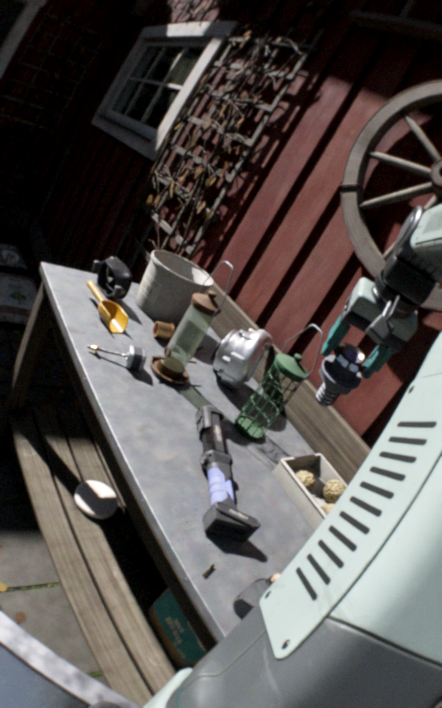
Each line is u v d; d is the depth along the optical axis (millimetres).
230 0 1719
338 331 570
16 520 1351
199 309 962
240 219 1487
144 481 717
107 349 1017
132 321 1211
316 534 158
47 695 258
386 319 447
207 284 1352
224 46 1665
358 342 1075
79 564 1086
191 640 902
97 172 2493
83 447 1509
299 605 123
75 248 2557
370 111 1074
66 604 1173
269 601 146
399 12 969
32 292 2553
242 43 1472
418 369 955
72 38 2588
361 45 1088
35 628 1034
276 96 1401
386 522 115
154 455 789
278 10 1429
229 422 1024
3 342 2161
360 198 1053
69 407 2042
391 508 118
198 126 1724
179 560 604
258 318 1356
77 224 2620
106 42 2753
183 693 122
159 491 715
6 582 1118
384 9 1003
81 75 2844
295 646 105
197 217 1646
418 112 948
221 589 589
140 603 1080
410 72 975
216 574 612
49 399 2004
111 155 2376
